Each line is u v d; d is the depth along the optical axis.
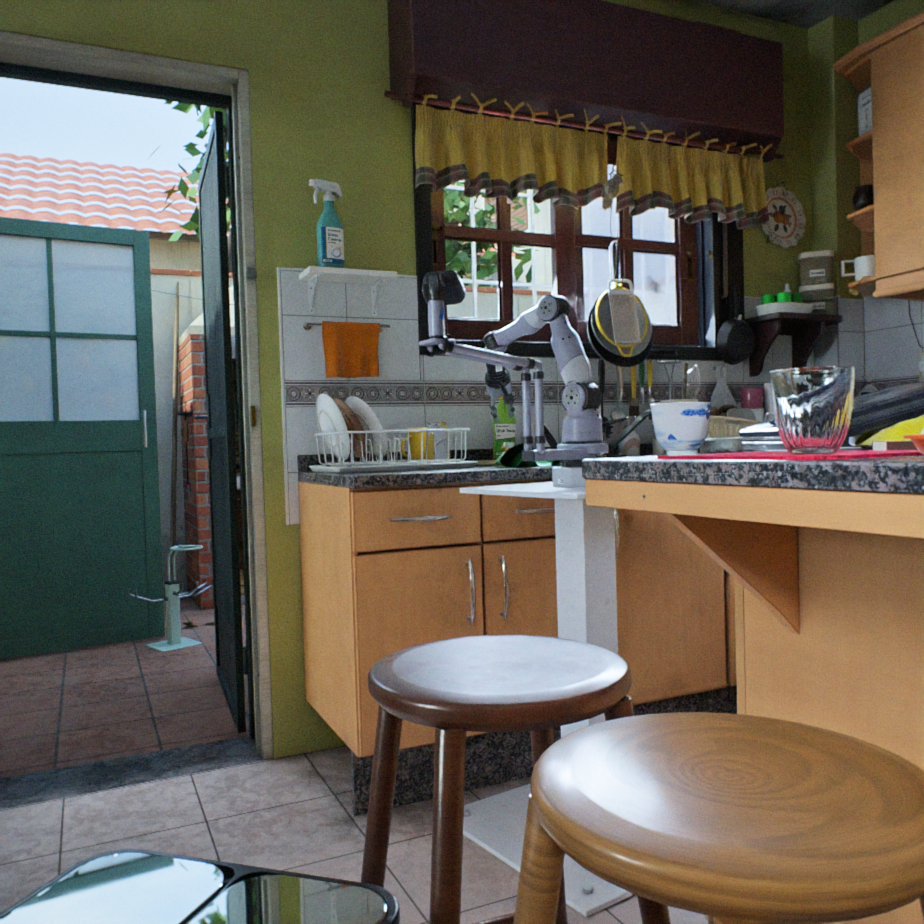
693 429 1.209
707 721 0.715
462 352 1.707
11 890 1.757
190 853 1.896
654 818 0.535
